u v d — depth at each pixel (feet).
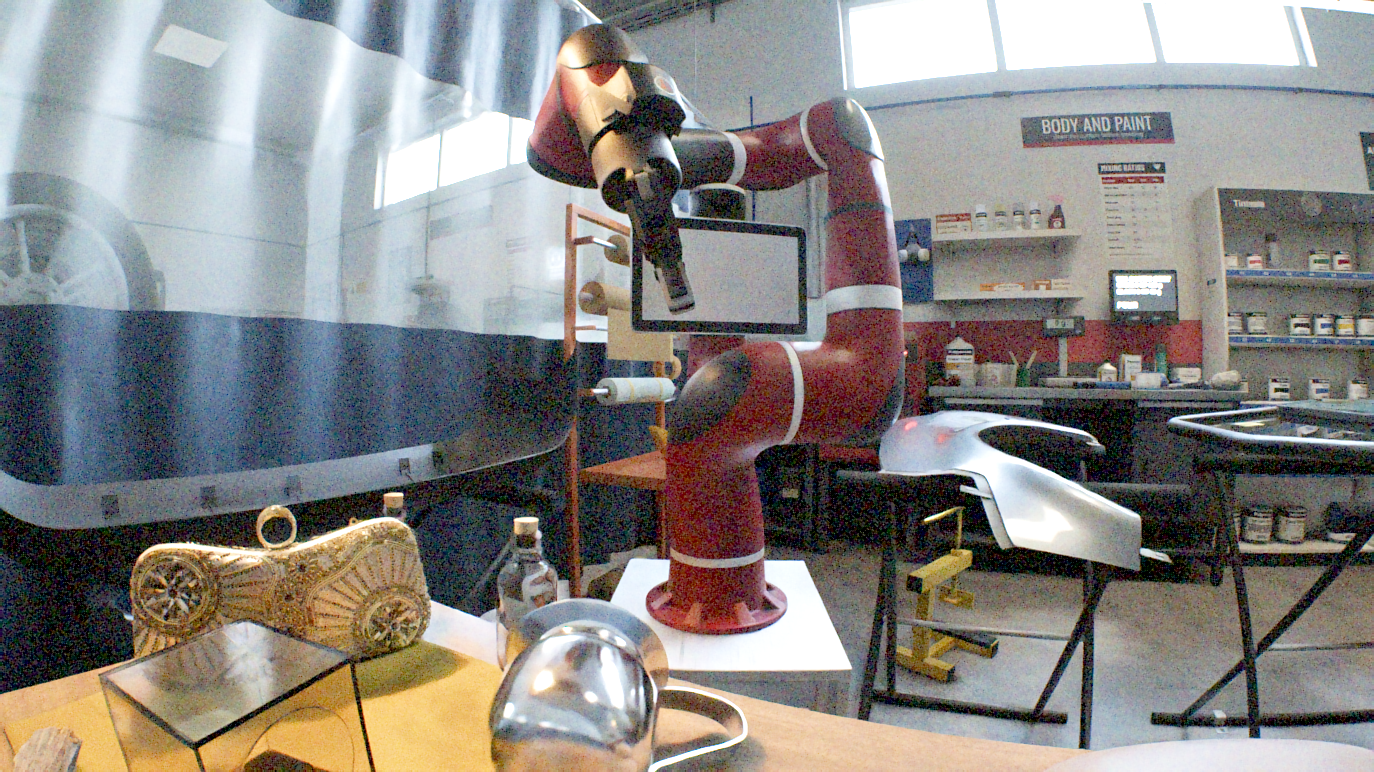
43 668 2.134
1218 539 6.323
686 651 2.092
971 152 9.542
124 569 2.722
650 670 0.845
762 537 2.488
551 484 6.934
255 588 0.887
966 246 9.514
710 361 2.237
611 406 8.113
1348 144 6.083
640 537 8.862
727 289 2.444
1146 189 8.108
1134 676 4.555
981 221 9.127
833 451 9.221
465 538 5.470
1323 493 6.631
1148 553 2.047
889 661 4.305
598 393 5.825
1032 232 8.479
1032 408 7.615
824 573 8.472
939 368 10.024
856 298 2.297
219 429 3.342
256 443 3.652
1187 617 5.570
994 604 6.841
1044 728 4.034
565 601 0.841
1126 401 6.980
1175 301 7.673
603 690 0.658
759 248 2.474
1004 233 8.697
